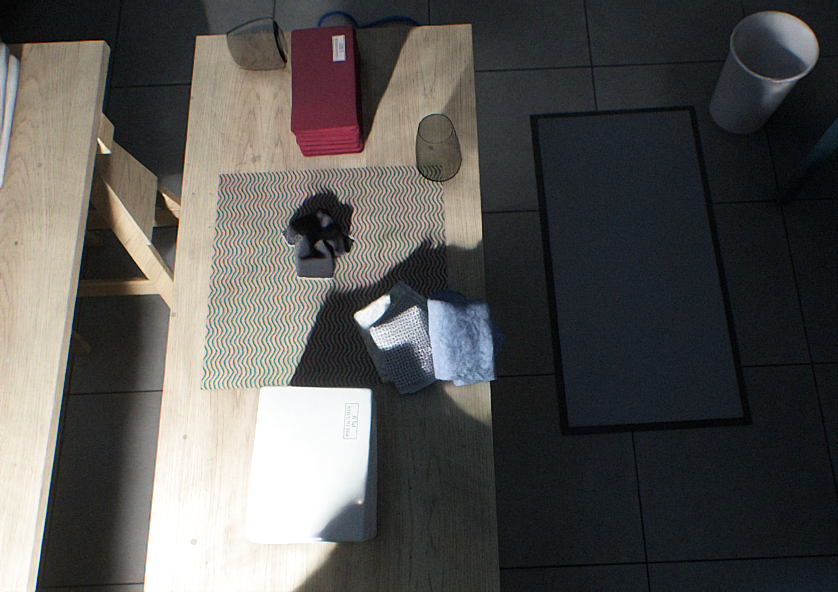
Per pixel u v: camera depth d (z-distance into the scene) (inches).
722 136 81.24
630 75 84.01
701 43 85.18
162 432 40.95
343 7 87.82
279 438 36.98
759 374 72.67
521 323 74.83
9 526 39.51
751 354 73.33
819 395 71.88
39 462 40.56
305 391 37.71
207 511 39.54
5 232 45.05
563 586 66.82
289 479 36.35
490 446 40.33
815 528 67.96
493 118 82.55
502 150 81.23
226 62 48.68
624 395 71.89
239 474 40.13
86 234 74.89
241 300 43.29
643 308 74.69
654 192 78.81
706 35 85.52
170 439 40.81
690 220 77.68
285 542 36.86
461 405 41.08
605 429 71.12
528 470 70.17
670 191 78.81
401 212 44.89
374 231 44.53
